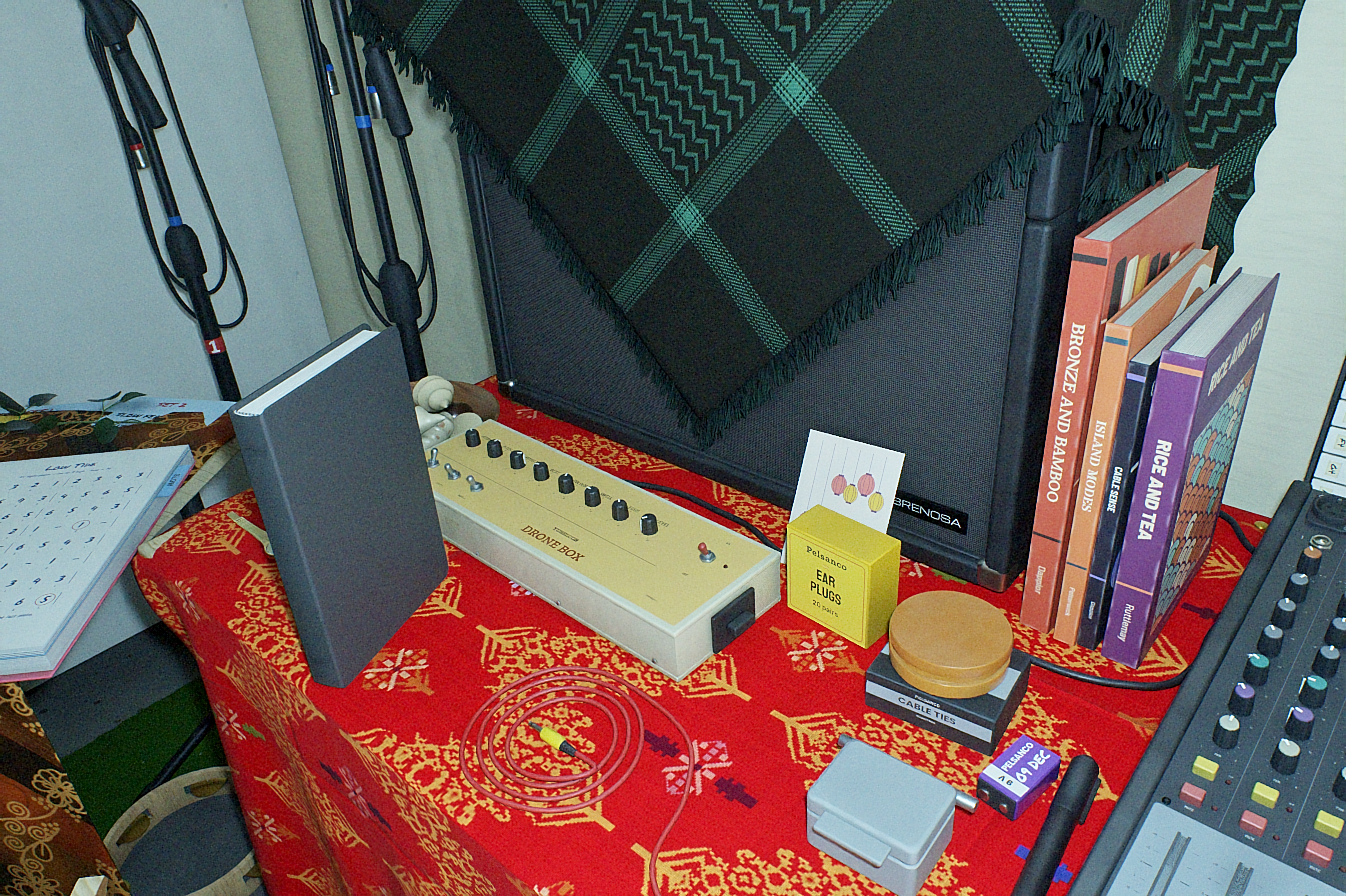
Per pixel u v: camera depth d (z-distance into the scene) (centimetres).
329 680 66.7
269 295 173.5
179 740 165.9
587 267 84.2
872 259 65.0
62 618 74.4
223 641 77.6
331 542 63.9
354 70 101.3
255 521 87.2
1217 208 72.8
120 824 118.0
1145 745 58.9
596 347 90.6
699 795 57.8
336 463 63.4
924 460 70.8
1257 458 79.6
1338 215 69.0
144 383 161.7
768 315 73.2
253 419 56.8
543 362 97.2
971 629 60.4
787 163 66.5
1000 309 61.8
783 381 75.3
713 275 75.4
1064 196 56.7
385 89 99.9
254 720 83.0
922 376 67.9
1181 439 56.0
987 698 58.9
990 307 62.2
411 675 68.3
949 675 57.9
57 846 85.5
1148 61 51.0
